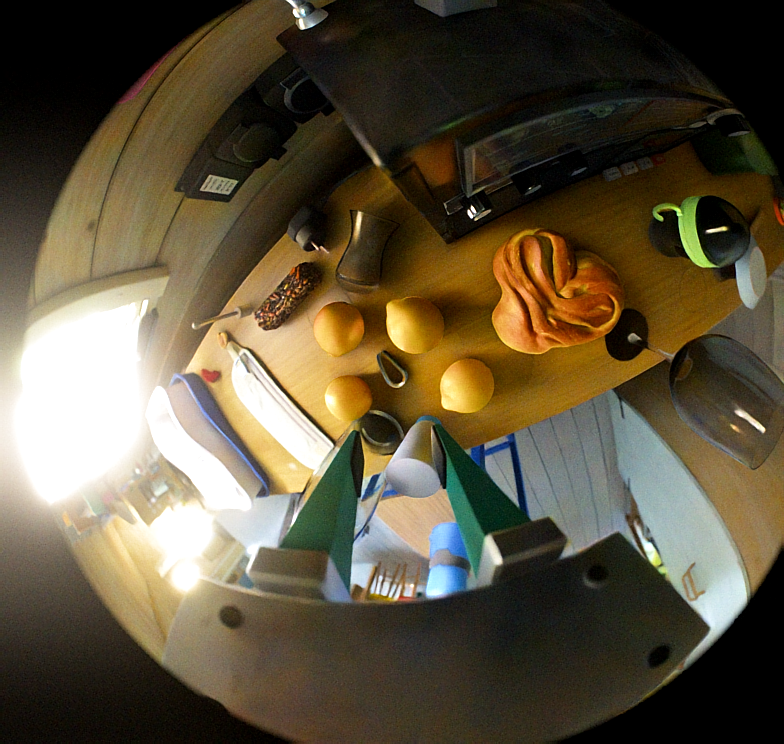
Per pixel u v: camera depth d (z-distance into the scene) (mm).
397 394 338
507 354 290
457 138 60
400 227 261
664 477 595
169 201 145
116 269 136
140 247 155
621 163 170
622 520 1473
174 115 59
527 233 214
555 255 201
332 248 283
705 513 310
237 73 68
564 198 214
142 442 822
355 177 245
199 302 393
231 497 528
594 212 211
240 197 238
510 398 309
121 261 137
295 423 392
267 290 321
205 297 397
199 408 408
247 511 2653
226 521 3303
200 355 408
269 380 369
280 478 487
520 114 52
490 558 53
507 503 74
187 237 221
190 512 3079
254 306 335
